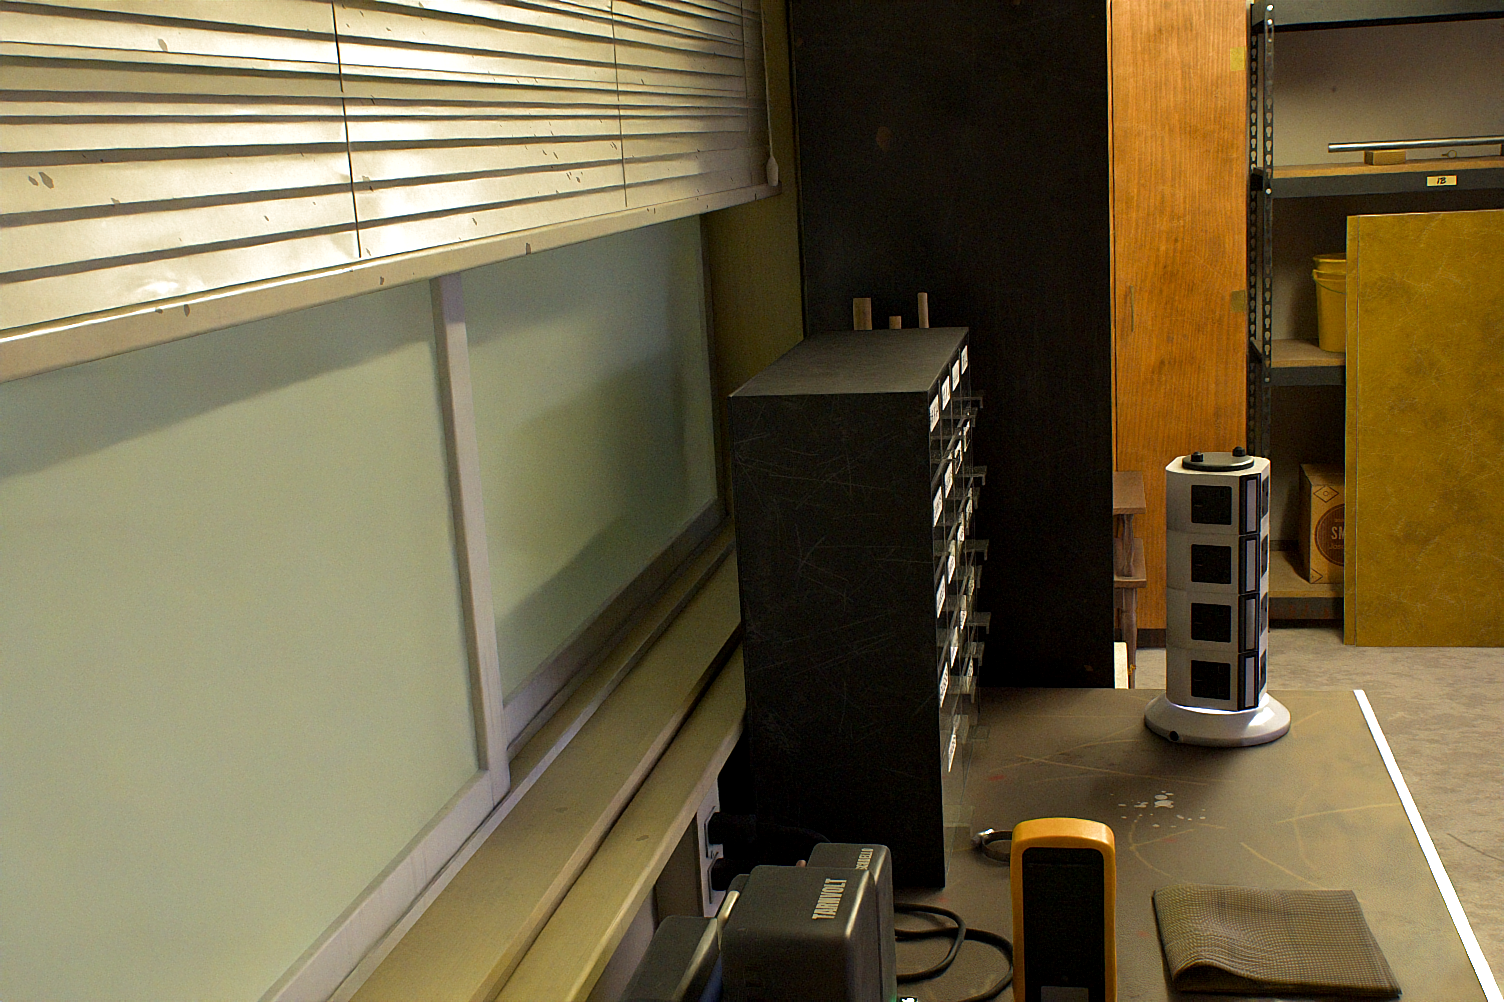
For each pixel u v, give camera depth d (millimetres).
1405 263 4430
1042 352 1731
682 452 1766
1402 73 4833
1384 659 4484
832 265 1756
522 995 904
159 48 631
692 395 1812
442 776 1037
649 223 1286
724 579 1678
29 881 637
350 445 916
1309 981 1128
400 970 907
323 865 878
